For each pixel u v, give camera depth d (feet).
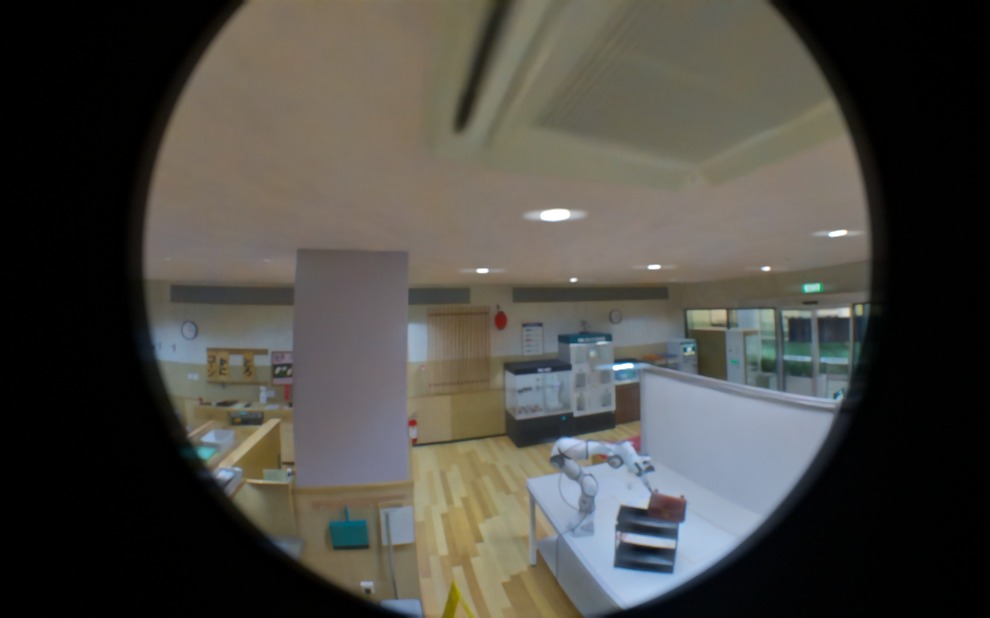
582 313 21.665
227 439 5.128
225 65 1.412
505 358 19.631
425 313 18.583
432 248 7.057
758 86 1.572
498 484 13.380
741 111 1.839
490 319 19.693
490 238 6.114
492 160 2.404
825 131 1.818
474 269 11.458
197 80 1.450
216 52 1.293
